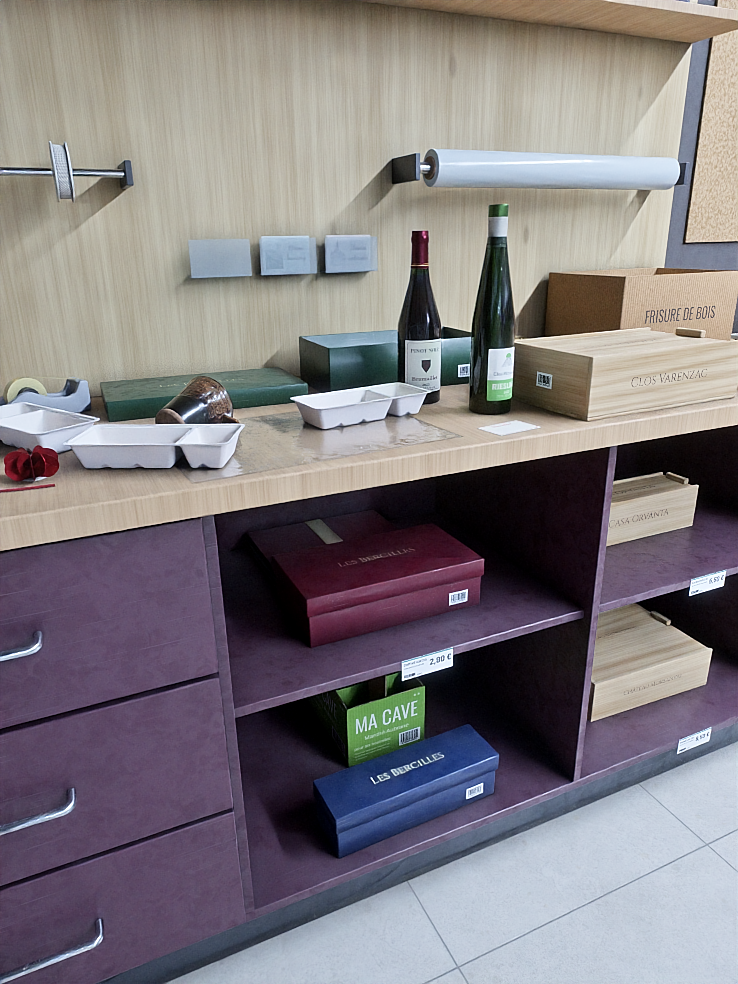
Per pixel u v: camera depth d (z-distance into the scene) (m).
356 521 1.644
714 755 1.681
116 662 0.913
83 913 1.014
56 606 0.856
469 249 1.624
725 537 1.622
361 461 0.954
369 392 1.214
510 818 1.442
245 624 1.292
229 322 1.445
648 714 1.644
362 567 1.284
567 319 1.684
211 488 0.872
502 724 1.619
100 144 1.251
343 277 1.517
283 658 1.185
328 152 1.422
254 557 1.560
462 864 1.402
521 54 1.528
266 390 1.275
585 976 1.186
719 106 1.810
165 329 1.396
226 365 1.470
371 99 1.424
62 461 0.978
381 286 1.561
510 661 1.591
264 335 1.484
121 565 0.874
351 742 1.478
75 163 1.244
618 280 1.517
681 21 1.523
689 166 1.839
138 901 1.048
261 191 1.391
